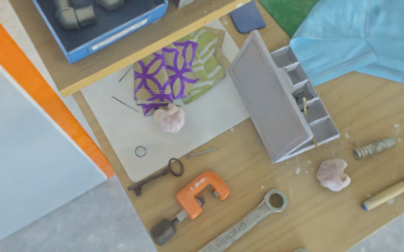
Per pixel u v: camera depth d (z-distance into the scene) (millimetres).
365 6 852
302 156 762
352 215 729
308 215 728
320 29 836
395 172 756
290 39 840
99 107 784
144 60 786
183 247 707
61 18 439
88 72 447
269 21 853
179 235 713
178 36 476
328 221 725
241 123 780
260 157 760
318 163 758
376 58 824
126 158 753
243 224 711
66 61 450
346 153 765
